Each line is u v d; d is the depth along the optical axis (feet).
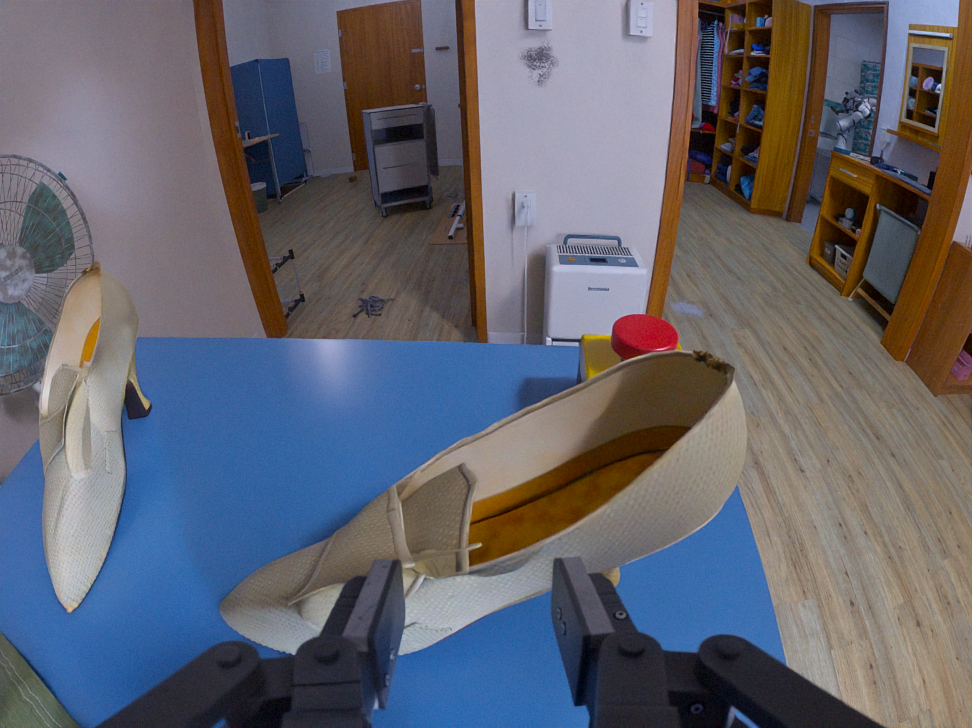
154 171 3.905
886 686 2.143
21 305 1.684
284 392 1.122
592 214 5.061
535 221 5.045
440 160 16.864
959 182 3.777
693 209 11.900
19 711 0.330
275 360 1.244
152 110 3.632
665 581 0.677
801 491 3.990
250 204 5.528
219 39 4.071
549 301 4.818
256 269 5.919
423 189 12.057
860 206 7.784
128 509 0.790
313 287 8.213
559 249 4.924
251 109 12.441
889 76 5.872
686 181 14.878
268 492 0.854
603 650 0.238
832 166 7.351
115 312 0.872
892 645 2.417
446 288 7.880
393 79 14.951
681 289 7.692
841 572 3.152
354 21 13.506
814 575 3.198
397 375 1.167
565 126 4.469
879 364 5.686
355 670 0.219
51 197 1.841
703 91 13.218
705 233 10.210
